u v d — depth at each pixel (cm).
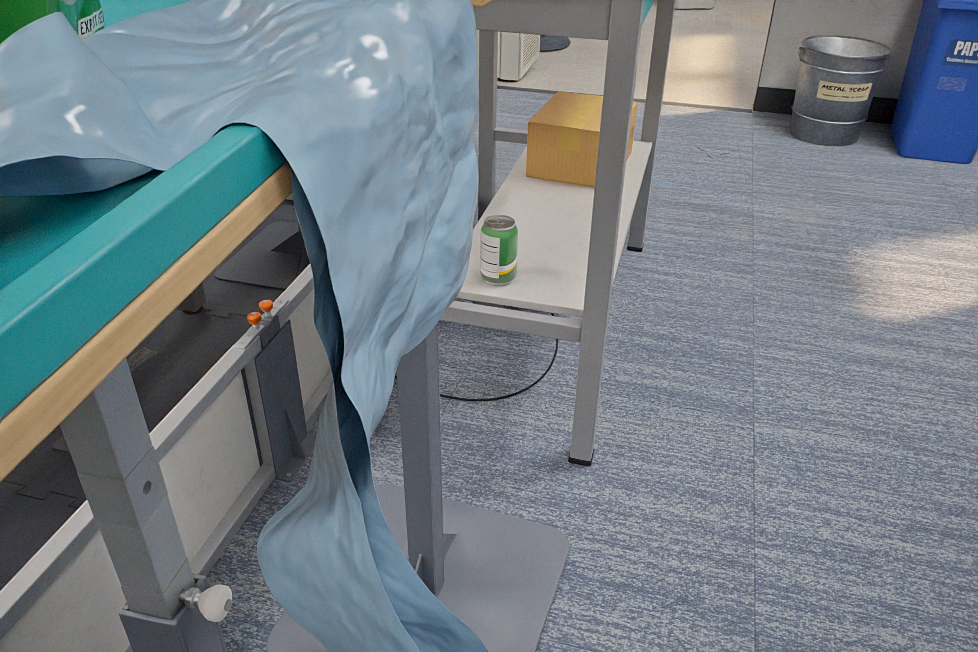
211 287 200.4
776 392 169.6
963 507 142.6
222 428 130.0
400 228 36.0
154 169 26.3
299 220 27.8
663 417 162.2
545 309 138.7
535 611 122.4
